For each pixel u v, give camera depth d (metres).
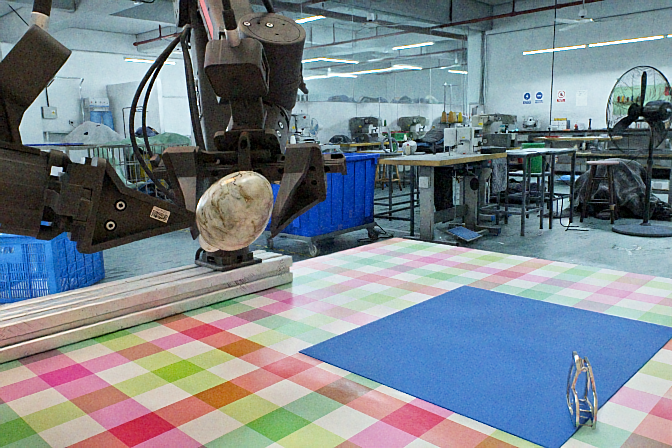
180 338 0.644
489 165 4.902
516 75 12.017
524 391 0.496
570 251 4.528
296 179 0.462
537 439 0.421
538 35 11.584
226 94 0.486
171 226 0.405
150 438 0.437
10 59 0.341
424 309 0.720
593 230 5.371
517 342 0.606
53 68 0.352
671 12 9.954
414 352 0.585
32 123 13.233
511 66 12.066
